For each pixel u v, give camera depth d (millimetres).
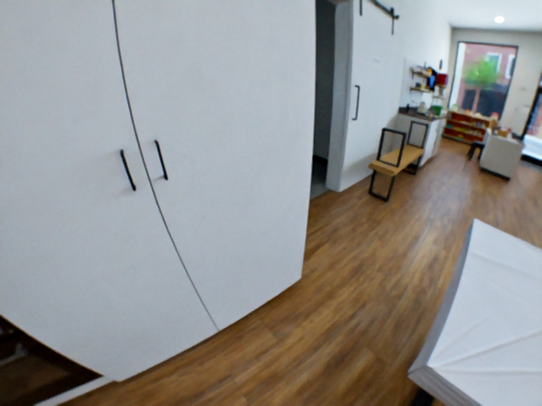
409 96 2928
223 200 635
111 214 428
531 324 257
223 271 766
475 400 186
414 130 2714
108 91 328
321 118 2886
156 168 465
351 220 1901
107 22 265
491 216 1719
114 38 288
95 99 317
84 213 382
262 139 634
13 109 216
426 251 1441
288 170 765
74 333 434
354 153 2237
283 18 489
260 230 803
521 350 223
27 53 197
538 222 1474
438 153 3746
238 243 755
